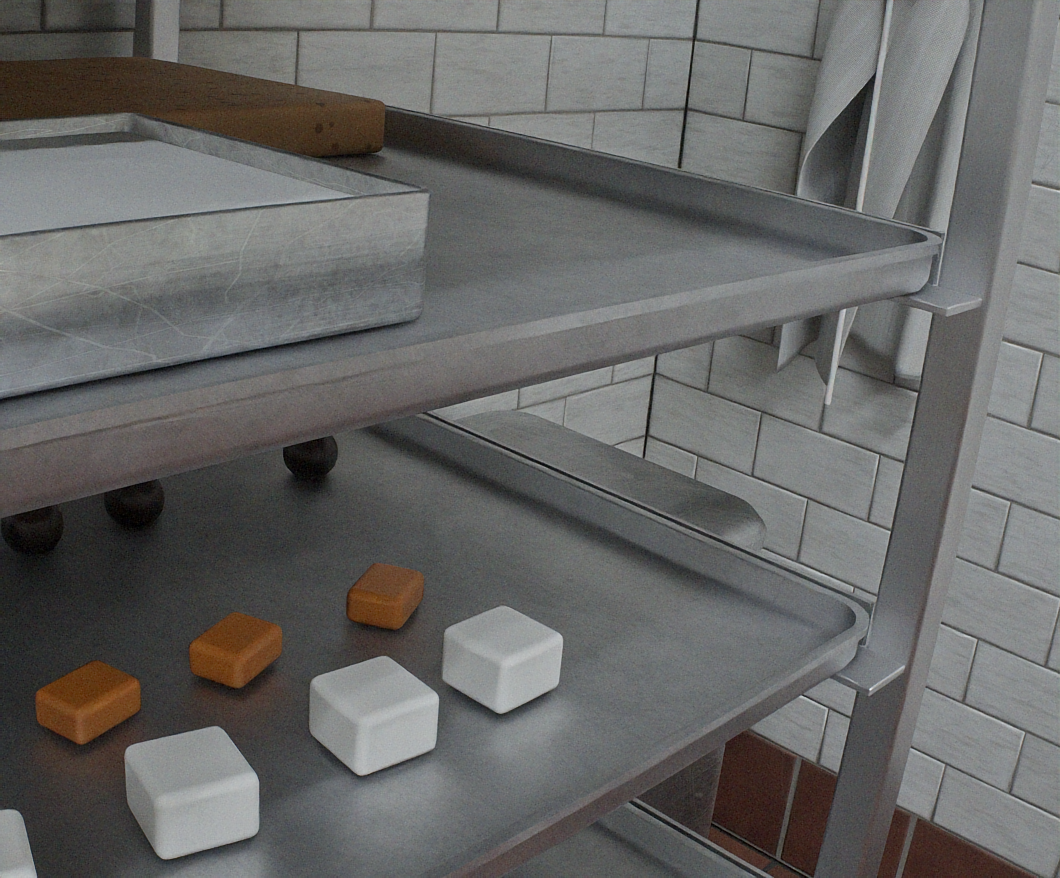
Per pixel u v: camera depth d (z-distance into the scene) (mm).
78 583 578
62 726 460
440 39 1182
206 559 614
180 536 634
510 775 477
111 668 484
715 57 1435
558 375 367
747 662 571
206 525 648
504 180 657
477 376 341
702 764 1126
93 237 310
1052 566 1276
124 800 437
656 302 383
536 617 593
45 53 910
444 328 400
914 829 1445
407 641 561
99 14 931
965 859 1403
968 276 531
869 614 594
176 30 920
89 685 472
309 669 532
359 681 477
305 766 469
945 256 536
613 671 554
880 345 1319
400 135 732
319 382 302
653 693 540
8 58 890
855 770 615
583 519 690
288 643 550
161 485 641
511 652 507
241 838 421
